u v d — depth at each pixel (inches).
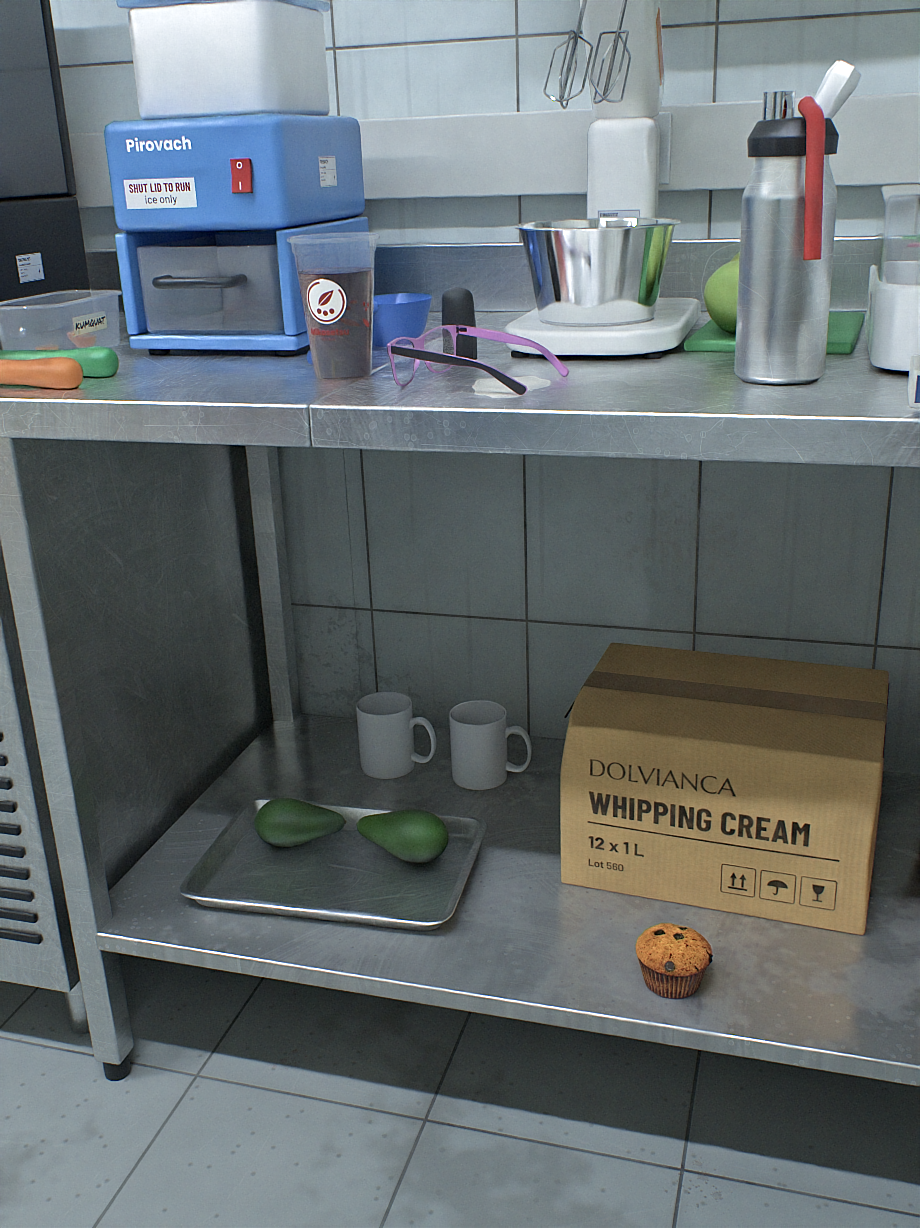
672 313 51.89
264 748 71.81
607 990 50.04
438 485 69.53
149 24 49.88
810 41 56.23
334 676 76.20
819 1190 50.89
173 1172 53.07
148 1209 51.24
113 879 59.78
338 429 41.75
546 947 52.89
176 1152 54.14
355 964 52.27
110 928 55.39
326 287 44.31
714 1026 47.76
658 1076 57.47
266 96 49.68
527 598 70.48
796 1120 54.57
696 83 58.23
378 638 74.30
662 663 60.08
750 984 50.07
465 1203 50.93
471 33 60.31
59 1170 53.42
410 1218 50.31
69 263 61.80
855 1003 48.73
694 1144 53.48
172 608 63.59
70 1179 52.92
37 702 51.14
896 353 42.25
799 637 66.65
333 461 70.88
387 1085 57.57
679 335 48.90
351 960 52.54
